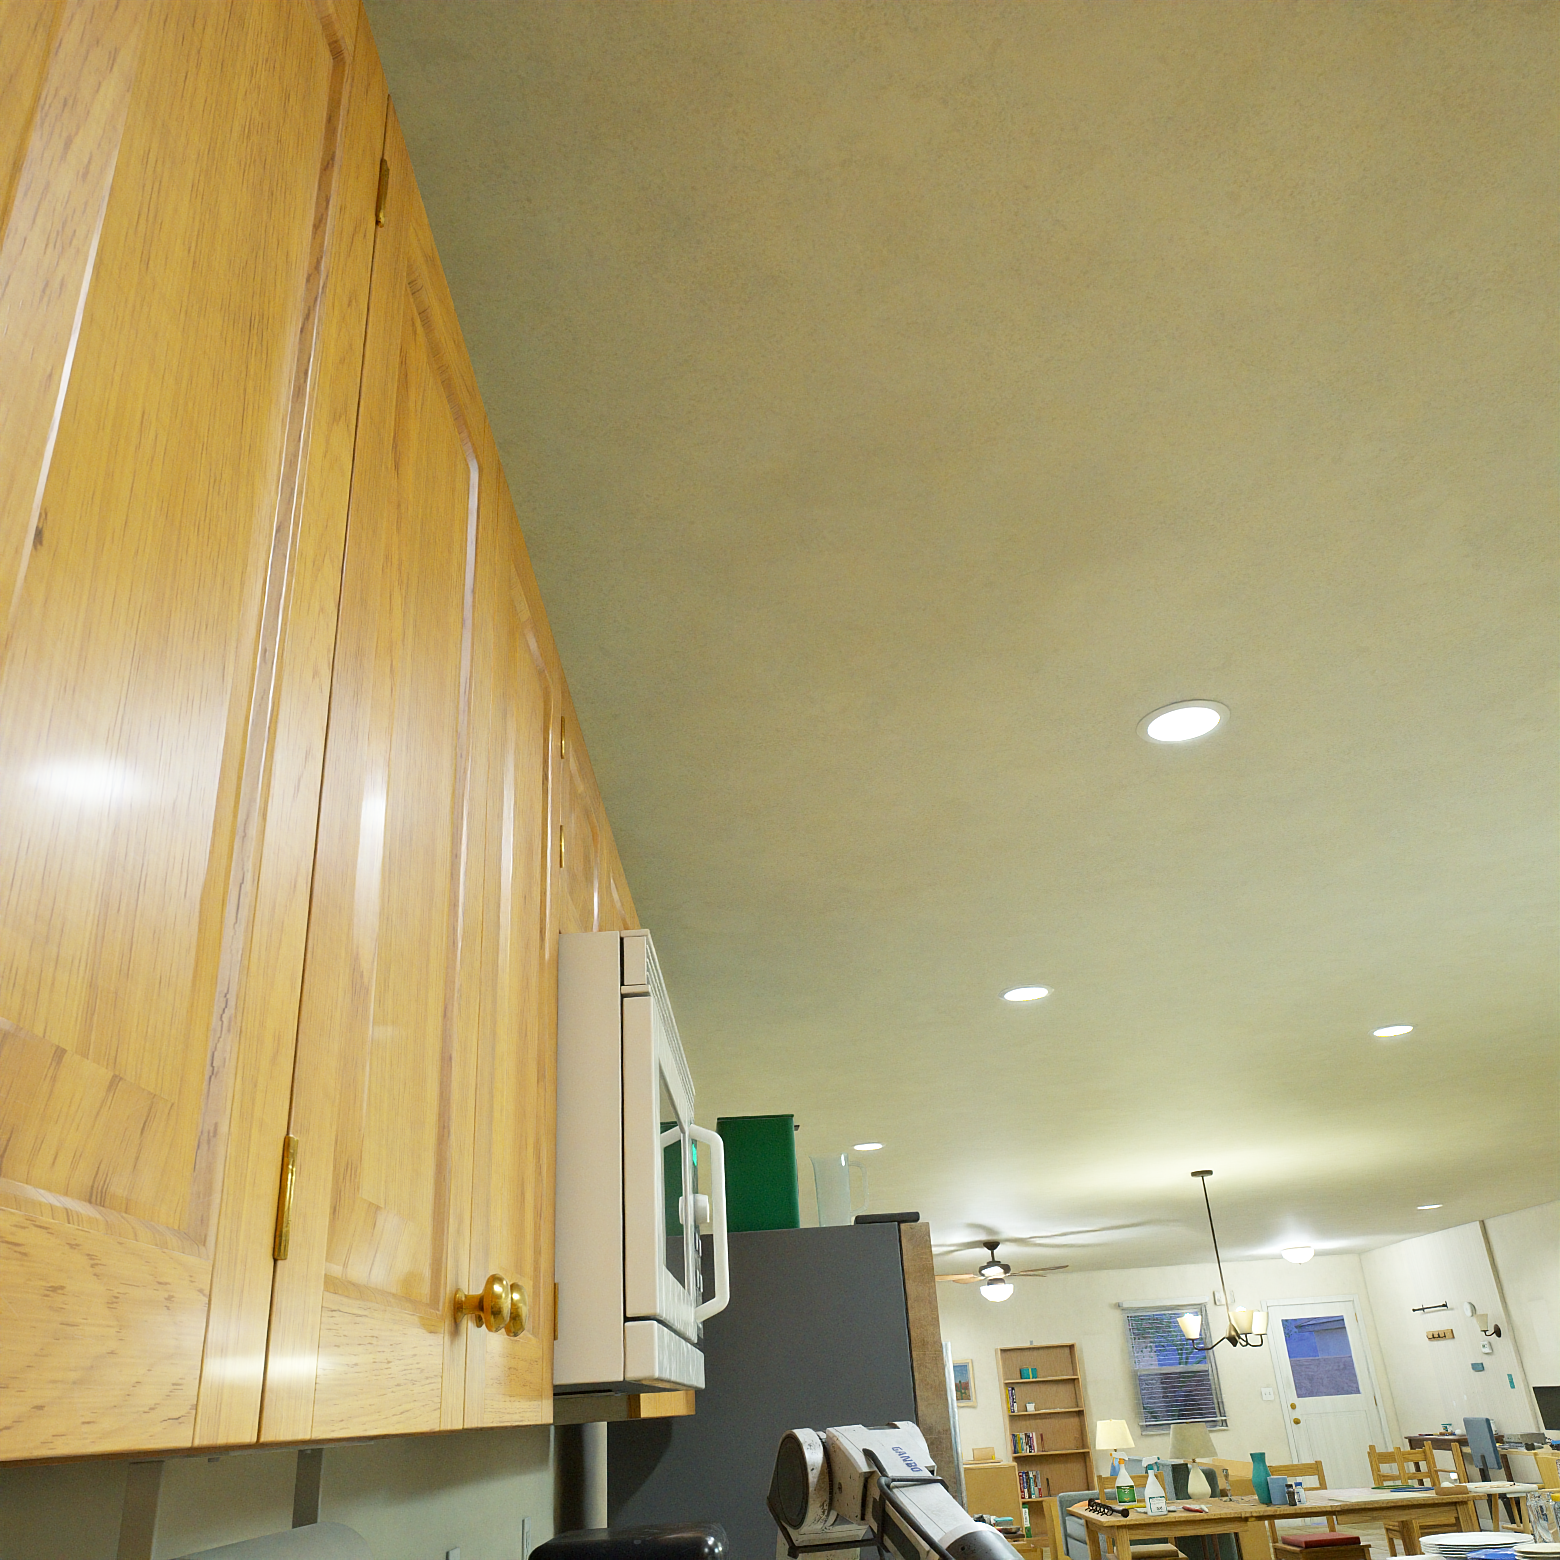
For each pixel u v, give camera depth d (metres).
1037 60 1.241
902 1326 3.075
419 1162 0.756
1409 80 1.284
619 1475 2.945
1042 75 1.255
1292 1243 12.669
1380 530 1.972
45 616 0.383
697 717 2.370
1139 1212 9.618
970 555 1.965
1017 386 1.641
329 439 0.659
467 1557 2.132
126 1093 0.417
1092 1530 7.426
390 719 0.751
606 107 1.258
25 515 0.377
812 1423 2.988
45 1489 0.933
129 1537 0.775
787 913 3.339
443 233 1.378
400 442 0.820
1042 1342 13.884
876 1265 3.132
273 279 0.593
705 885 3.127
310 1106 0.578
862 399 1.645
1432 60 1.266
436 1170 0.818
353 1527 1.585
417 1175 0.750
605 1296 1.186
